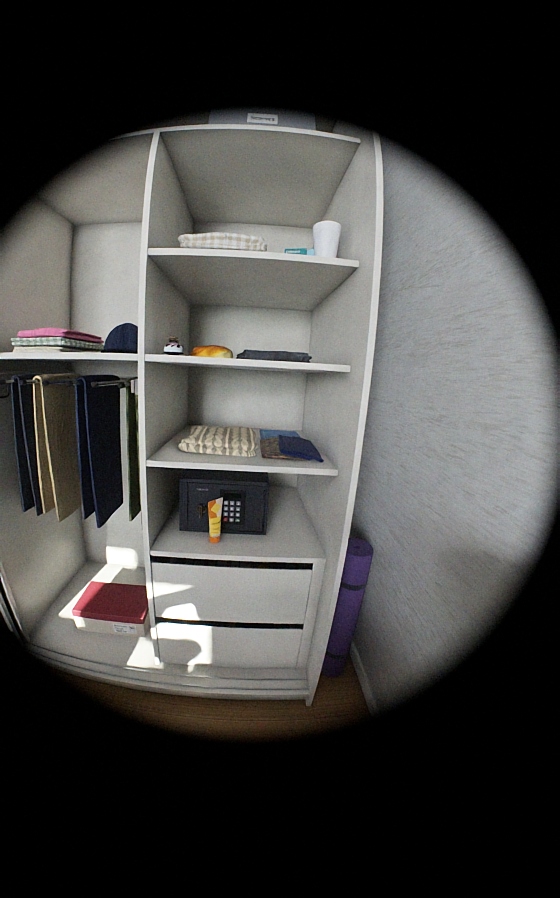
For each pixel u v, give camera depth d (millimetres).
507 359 498
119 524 1447
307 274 790
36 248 948
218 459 837
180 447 884
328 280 826
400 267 926
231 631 915
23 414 862
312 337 1224
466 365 620
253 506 954
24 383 777
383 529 983
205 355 875
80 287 1220
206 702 880
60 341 812
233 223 1179
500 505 499
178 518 1052
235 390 1320
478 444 575
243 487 940
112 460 1042
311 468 803
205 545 896
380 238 595
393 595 863
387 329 1030
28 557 1016
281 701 898
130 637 1048
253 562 1197
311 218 1098
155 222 715
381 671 847
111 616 1026
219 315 1255
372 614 987
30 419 894
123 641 1023
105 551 1479
